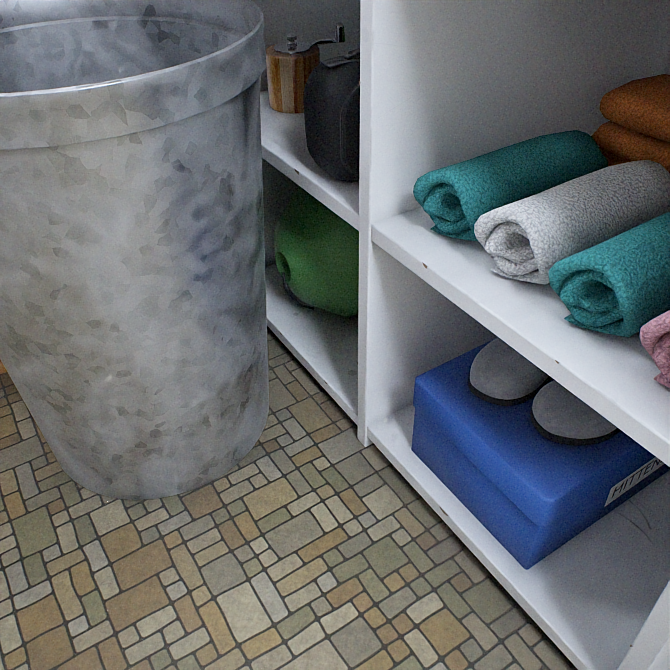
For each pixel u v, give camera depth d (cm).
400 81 56.4
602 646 60.7
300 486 80.0
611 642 60.9
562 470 61.7
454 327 81.0
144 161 51.1
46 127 46.1
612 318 48.6
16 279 55.9
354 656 64.2
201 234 58.8
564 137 61.9
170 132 51.2
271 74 83.6
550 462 62.4
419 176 63.7
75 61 75.4
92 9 73.4
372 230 63.7
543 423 63.6
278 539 74.3
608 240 48.9
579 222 52.4
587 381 46.4
